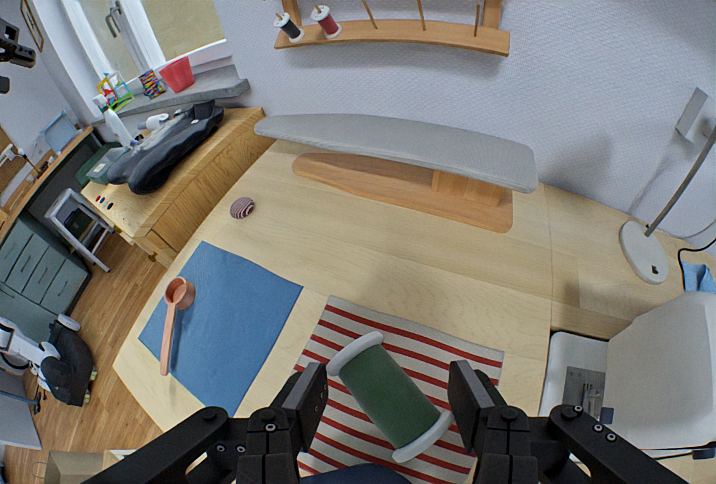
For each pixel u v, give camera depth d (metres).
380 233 0.377
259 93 0.521
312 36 0.334
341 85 0.441
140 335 0.301
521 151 0.308
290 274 0.350
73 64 0.670
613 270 0.284
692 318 0.071
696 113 0.125
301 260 0.363
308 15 0.331
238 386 0.258
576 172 0.366
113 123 0.502
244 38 0.399
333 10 0.314
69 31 0.521
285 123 0.410
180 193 0.408
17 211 0.622
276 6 0.326
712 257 0.226
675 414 0.053
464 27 0.257
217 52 0.598
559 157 0.364
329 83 0.445
